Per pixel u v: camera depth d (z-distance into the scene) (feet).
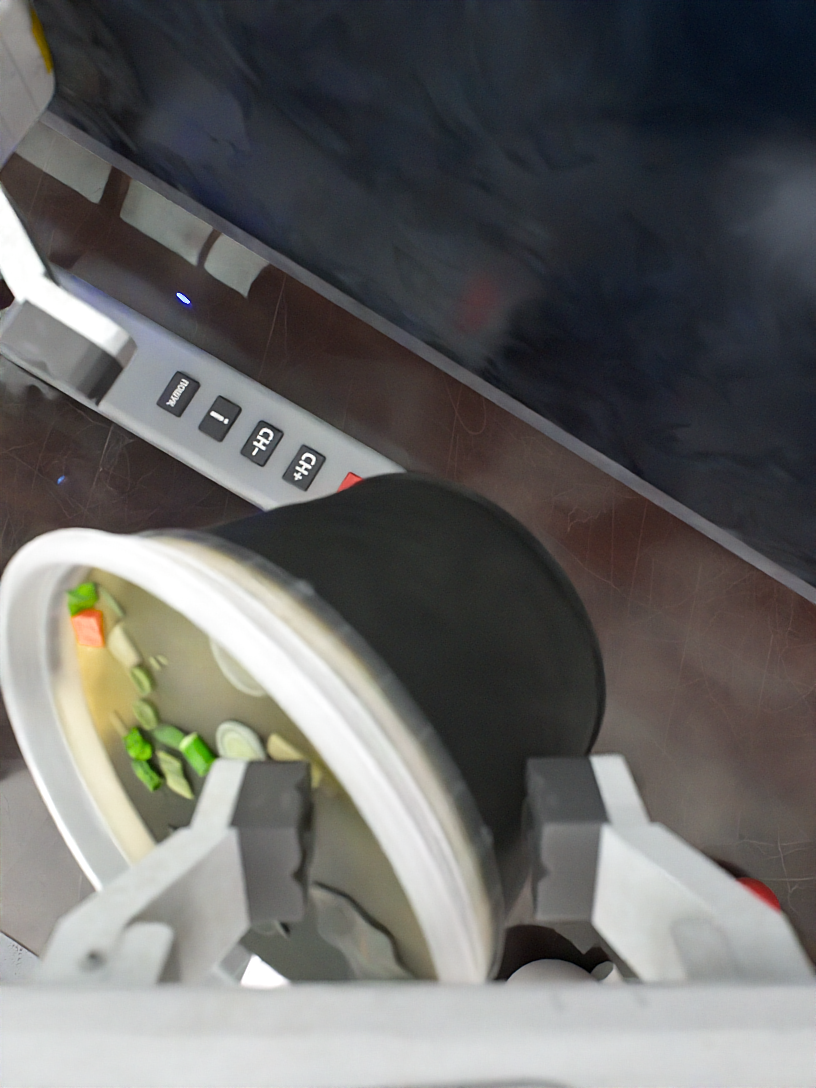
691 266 0.463
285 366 1.086
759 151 0.361
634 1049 0.226
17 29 0.474
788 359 0.489
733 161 0.375
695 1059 0.223
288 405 1.017
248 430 1.008
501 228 0.544
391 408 1.084
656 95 0.367
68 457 1.058
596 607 1.060
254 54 0.525
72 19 0.624
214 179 0.750
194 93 0.620
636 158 0.411
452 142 0.488
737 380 0.544
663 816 1.029
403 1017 0.238
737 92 0.340
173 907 0.325
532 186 0.482
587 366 0.656
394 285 0.733
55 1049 0.229
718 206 0.408
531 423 0.854
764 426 0.578
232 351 1.086
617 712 1.044
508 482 1.077
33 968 2.388
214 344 1.086
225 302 1.094
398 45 0.437
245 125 0.620
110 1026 0.236
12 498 1.049
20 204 1.101
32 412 1.064
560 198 0.477
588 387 0.690
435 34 0.413
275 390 1.081
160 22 0.555
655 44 0.342
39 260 0.473
